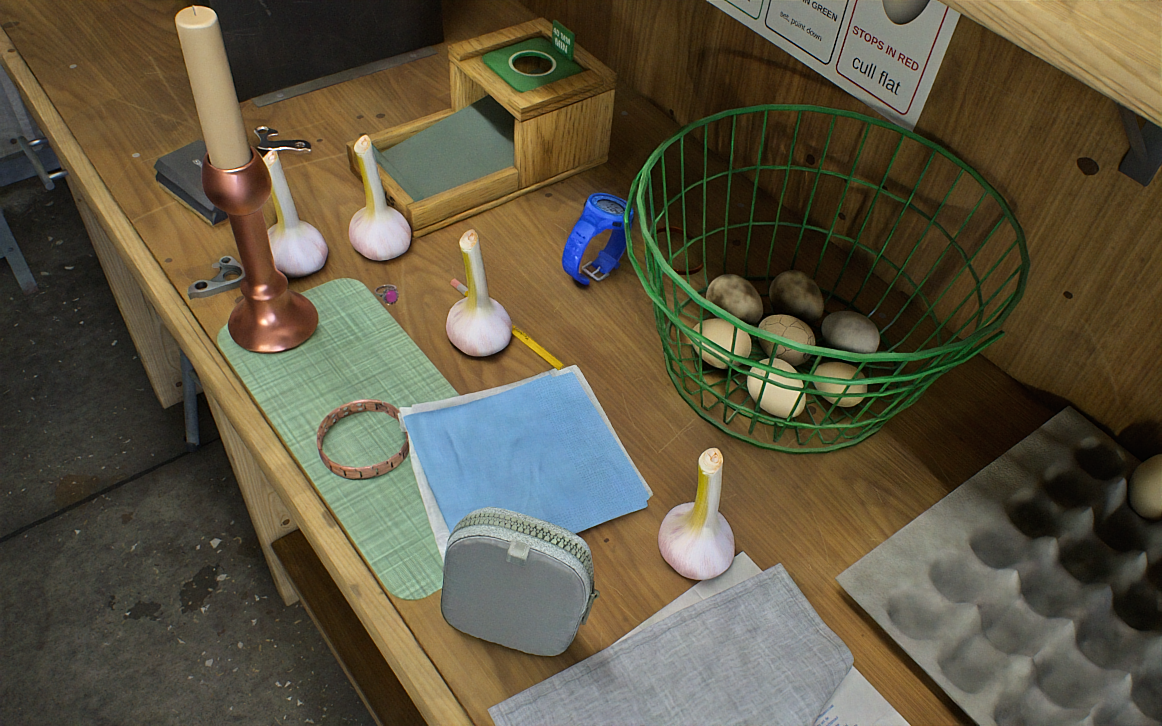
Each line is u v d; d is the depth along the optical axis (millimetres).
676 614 677
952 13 756
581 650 655
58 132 983
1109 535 757
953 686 640
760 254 954
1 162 2156
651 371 835
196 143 942
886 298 927
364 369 805
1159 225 698
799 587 704
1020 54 728
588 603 589
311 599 1366
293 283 867
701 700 631
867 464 787
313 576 1390
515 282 895
